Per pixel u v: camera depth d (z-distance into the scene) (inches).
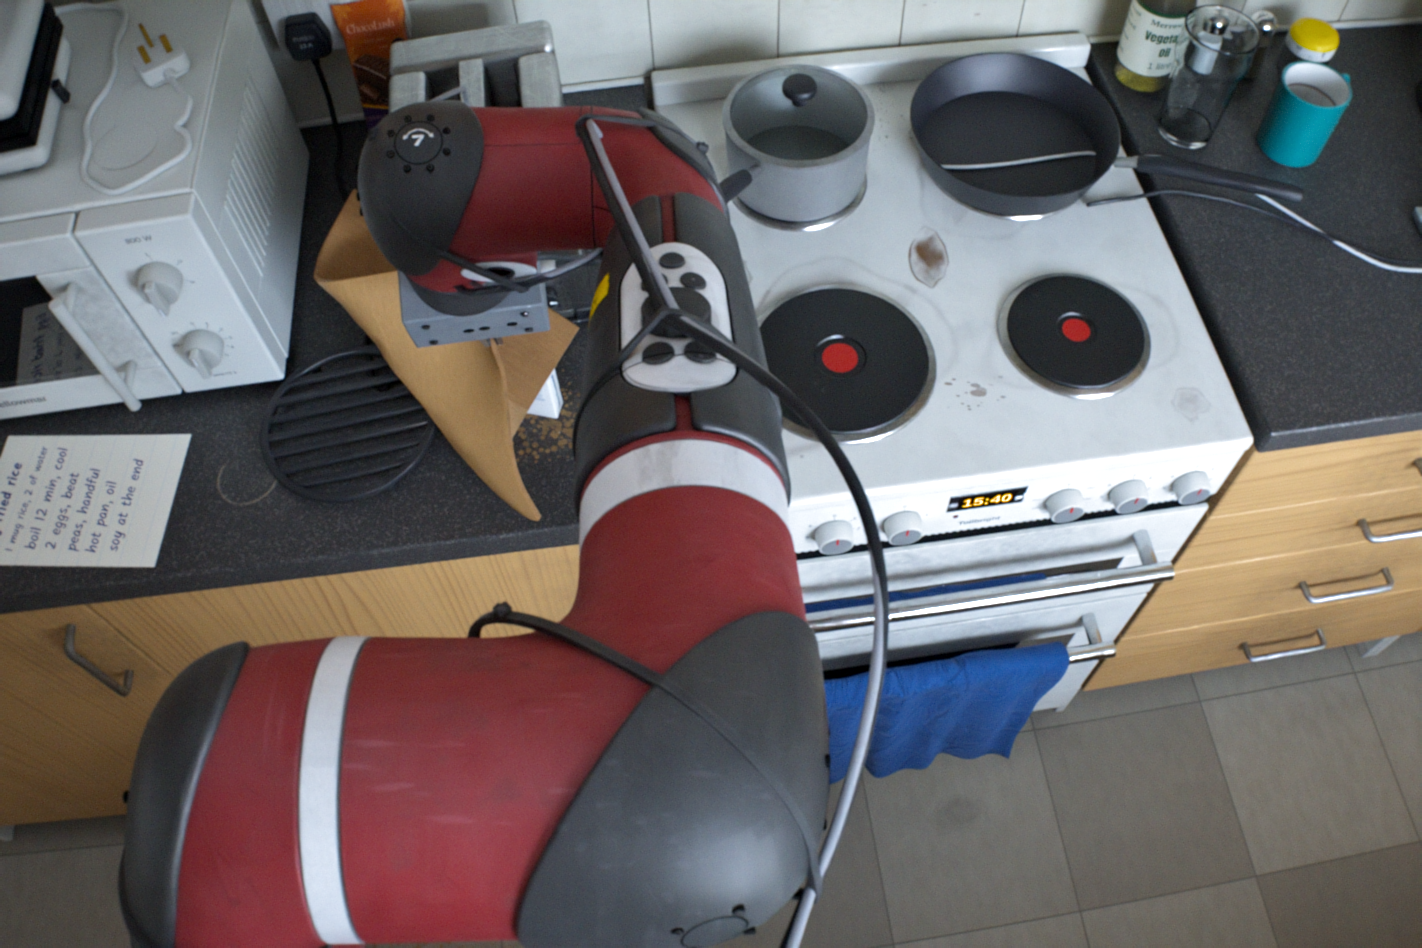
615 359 19.25
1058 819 69.58
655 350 19.07
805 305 46.10
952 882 67.81
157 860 13.11
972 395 44.04
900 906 67.17
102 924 67.13
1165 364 44.62
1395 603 62.99
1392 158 49.98
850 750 60.63
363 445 42.98
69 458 43.01
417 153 24.17
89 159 37.44
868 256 47.85
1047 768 71.33
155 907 13.28
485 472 39.62
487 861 13.13
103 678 44.59
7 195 36.70
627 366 19.13
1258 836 68.41
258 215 42.63
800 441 43.13
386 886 13.07
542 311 32.39
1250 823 68.87
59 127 38.41
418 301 31.66
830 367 44.54
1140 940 65.49
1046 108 51.73
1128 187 49.74
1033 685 56.55
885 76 53.15
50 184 36.88
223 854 12.94
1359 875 66.80
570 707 13.78
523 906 13.23
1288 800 69.51
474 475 42.16
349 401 43.22
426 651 14.48
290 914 13.12
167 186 36.55
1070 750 71.89
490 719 13.57
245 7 43.31
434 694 13.74
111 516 41.58
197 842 13.00
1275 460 44.58
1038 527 46.95
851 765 15.08
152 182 36.69
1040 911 66.67
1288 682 73.68
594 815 13.09
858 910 67.13
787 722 14.38
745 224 48.96
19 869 68.93
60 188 36.75
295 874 12.91
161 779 13.10
